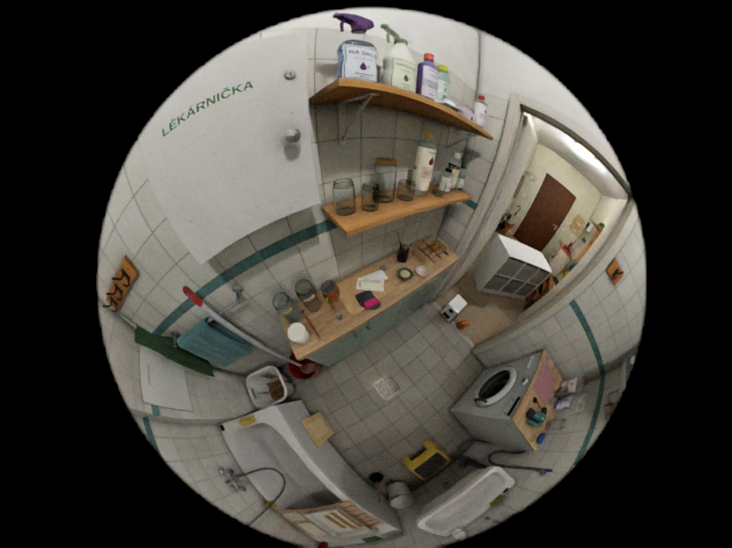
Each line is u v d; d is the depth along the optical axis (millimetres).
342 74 109
